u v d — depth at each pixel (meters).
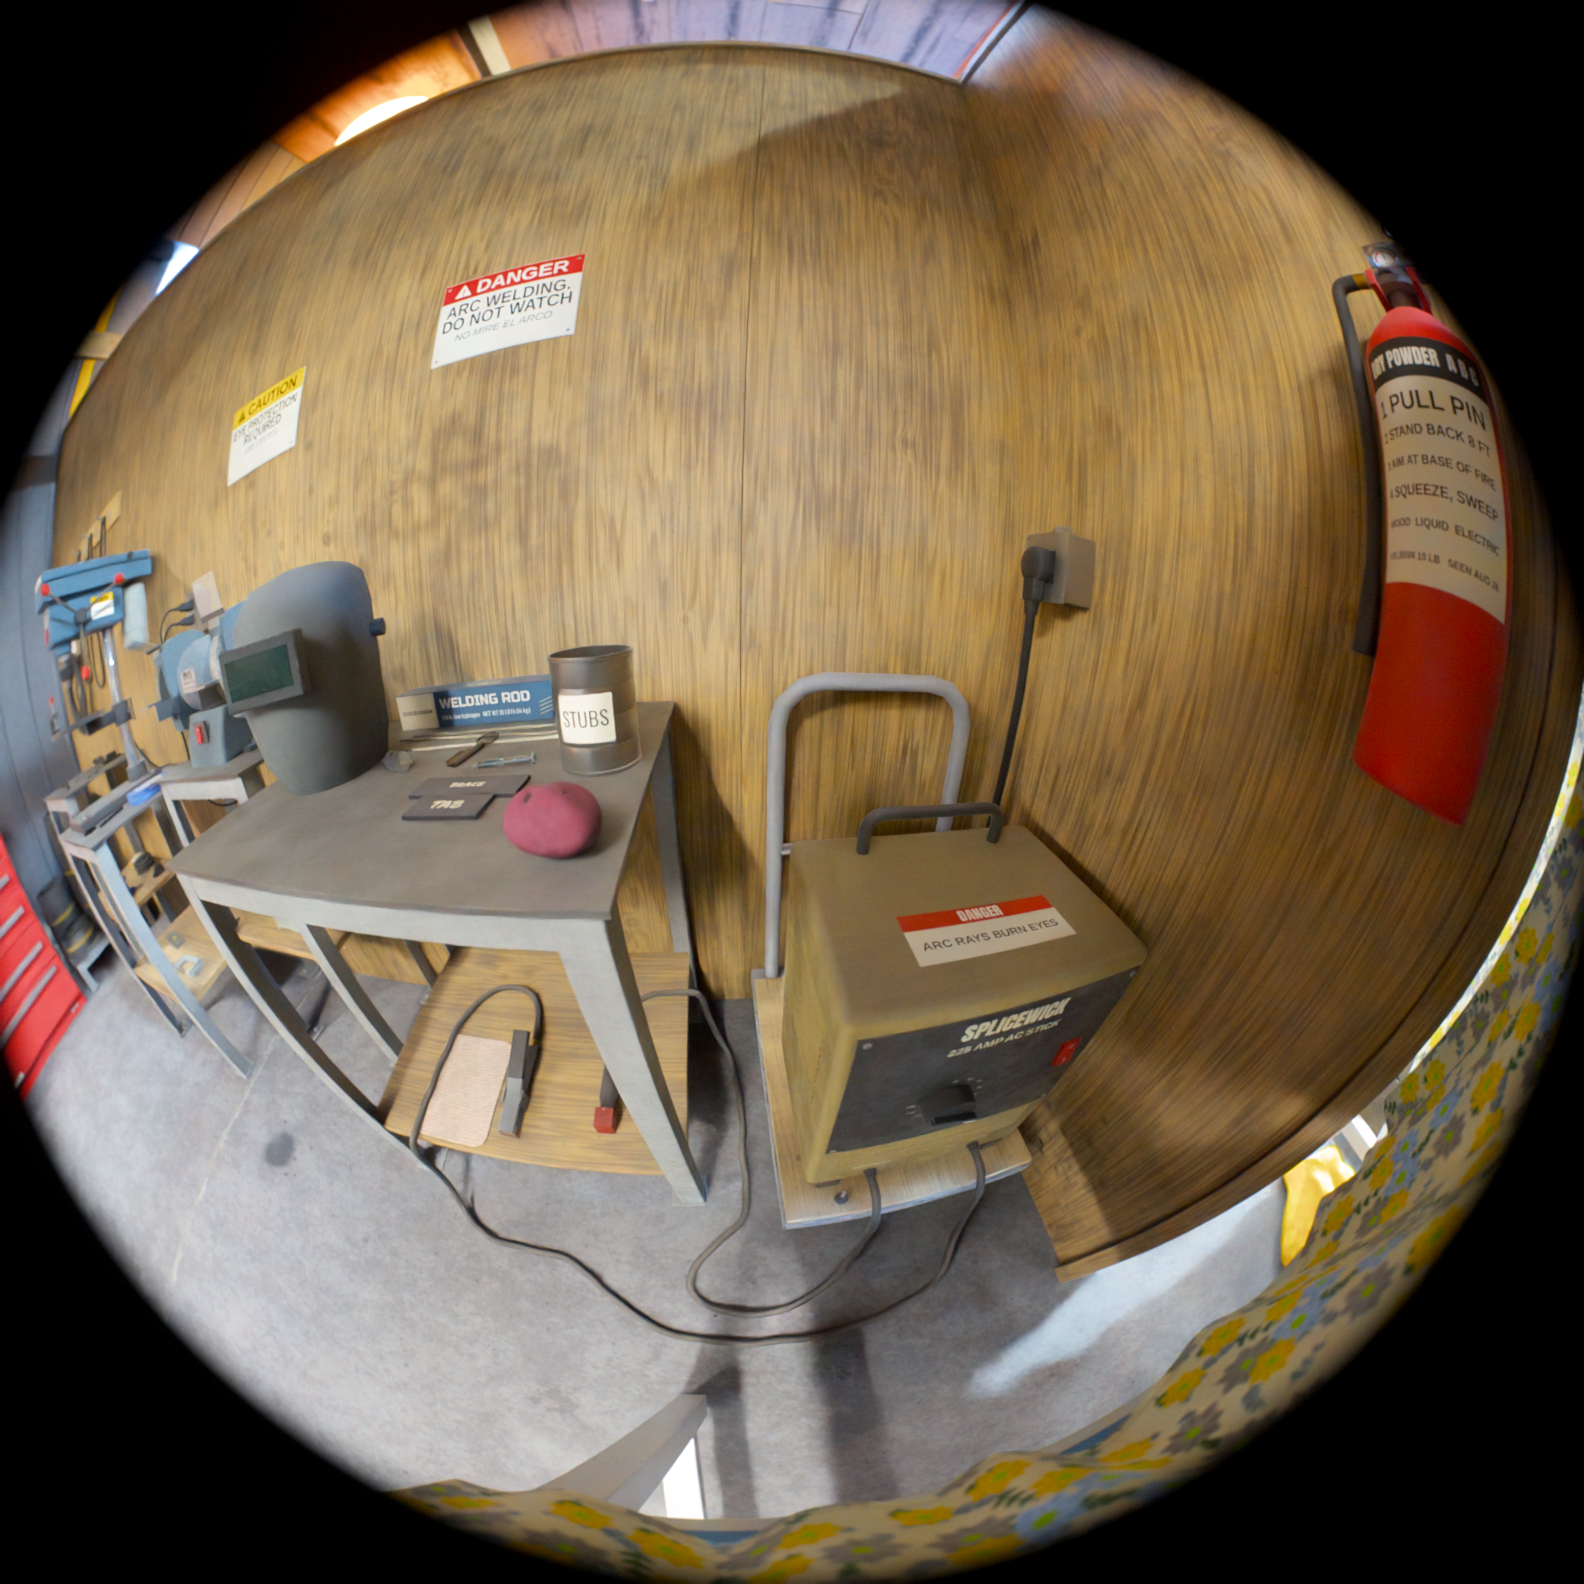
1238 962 0.333
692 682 0.812
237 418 0.322
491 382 0.515
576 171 0.285
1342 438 0.117
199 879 0.242
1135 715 0.529
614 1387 0.249
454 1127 0.541
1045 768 0.751
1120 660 0.547
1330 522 0.176
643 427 0.609
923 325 0.556
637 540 0.694
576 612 0.730
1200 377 0.256
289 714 0.350
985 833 0.632
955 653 0.847
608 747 0.494
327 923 0.286
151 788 0.412
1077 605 0.592
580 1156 0.559
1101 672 0.591
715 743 0.866
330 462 0.488
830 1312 0.433
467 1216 0.496
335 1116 0.577
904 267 0.491
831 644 0.814
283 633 0.303
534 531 0.657
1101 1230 0.392
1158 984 0.458
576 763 0.493
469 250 0.343
